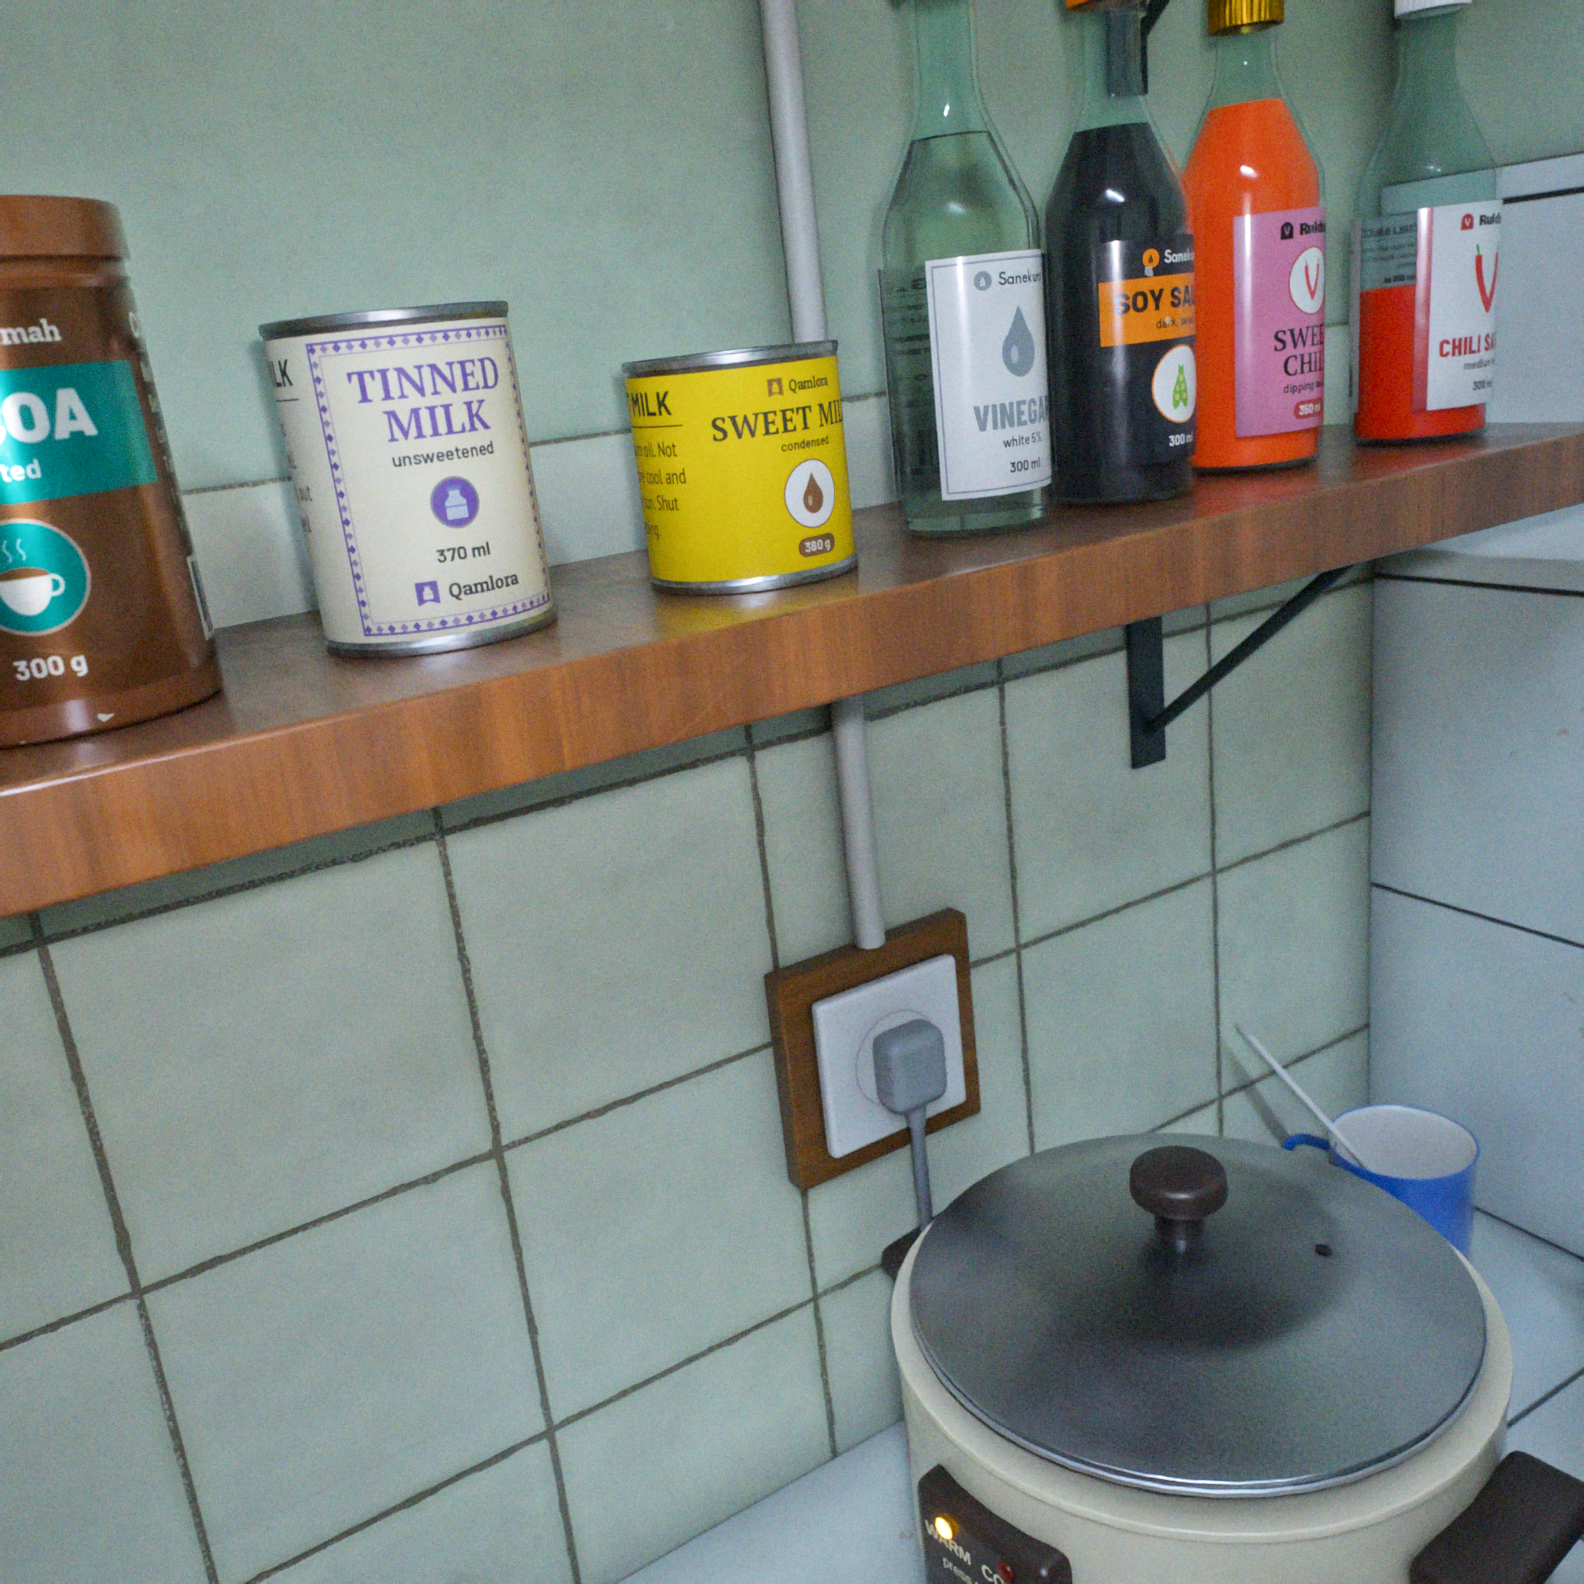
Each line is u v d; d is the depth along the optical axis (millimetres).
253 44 522
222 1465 619
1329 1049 969
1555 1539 555
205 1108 585
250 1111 595
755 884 702
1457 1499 565
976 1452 588
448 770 383
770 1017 720
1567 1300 865
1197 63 748
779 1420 779
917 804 745
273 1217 609
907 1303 678
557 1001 658
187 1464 611
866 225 666
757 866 701
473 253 576
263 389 546
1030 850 793
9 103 489
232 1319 609
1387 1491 550
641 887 669
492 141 572
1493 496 592
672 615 478
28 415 375
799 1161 735
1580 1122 871
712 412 485
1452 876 901
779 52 609
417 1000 623
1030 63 695
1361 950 966
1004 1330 621
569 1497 717
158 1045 570
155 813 347
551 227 590
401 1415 659
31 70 490
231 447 544
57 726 393
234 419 543
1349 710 910
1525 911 865
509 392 461
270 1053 594
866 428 684
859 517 657
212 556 545
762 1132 735
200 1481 616
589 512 620
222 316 534
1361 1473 547
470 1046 640
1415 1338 596
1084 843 813
